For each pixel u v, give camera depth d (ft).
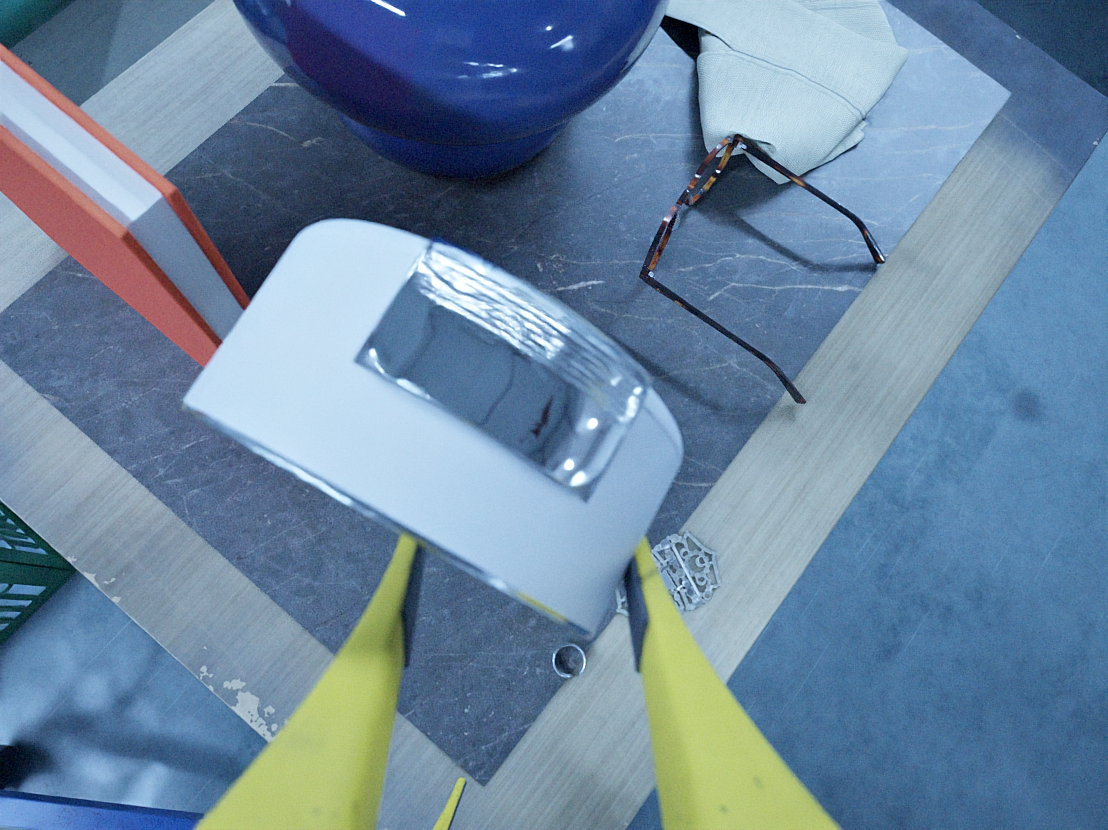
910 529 4.349
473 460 0.412
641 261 1.839
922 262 1.930
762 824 0.334
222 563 1.559
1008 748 4.095
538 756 1.533
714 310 1.827
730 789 0.350
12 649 3.681
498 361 0.417
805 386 1.806
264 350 0.442
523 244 1.815
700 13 1.997
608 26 1.365
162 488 1.581
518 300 0.425
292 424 0.411
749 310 1.837
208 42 1.863
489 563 0.414
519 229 1.824
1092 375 4.741
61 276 1.671
